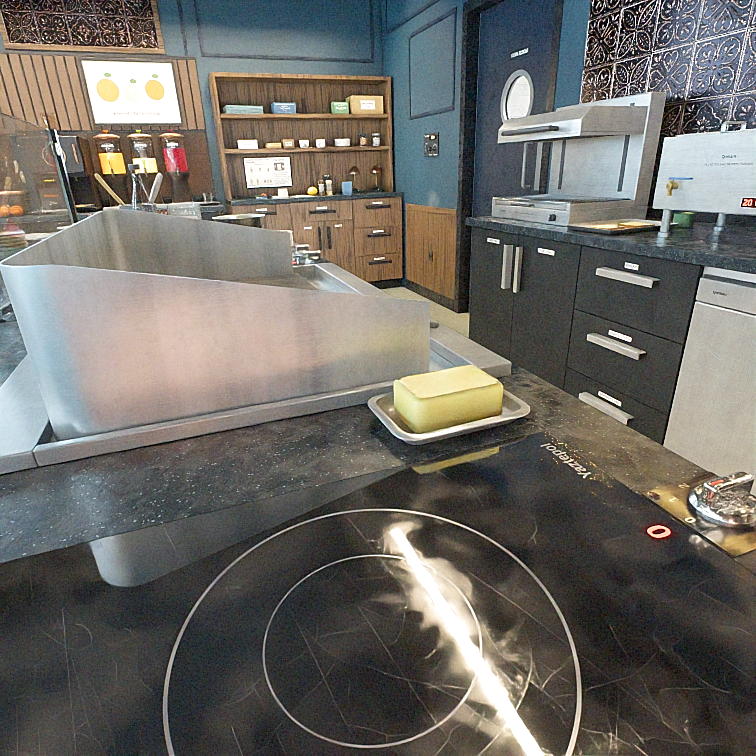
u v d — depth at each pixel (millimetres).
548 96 2768
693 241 1619
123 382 476
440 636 282
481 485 412
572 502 388
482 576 322
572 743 228
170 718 244
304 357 533
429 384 502
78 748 233
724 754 221
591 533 355
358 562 337
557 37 2635
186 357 488
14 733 240
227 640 284
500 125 3341
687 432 1597
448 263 4160
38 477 447
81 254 788
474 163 3704
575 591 308
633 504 383
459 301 4110
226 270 1217
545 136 2138
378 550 346
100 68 3953
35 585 327
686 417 1591
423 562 335
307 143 4533
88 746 233
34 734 239
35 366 464
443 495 402
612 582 313
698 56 1981
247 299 490
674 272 1543
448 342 694
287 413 533
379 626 289
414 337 572
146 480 436
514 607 298
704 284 1461
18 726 243
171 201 4469
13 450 457
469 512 381
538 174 3073
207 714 245
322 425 519
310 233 4553
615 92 2371
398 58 4386
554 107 2748
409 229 4762
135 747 232
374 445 479
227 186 4363
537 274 2153
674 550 337
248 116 4234
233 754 228
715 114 1957
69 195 1801
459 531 362
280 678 262
